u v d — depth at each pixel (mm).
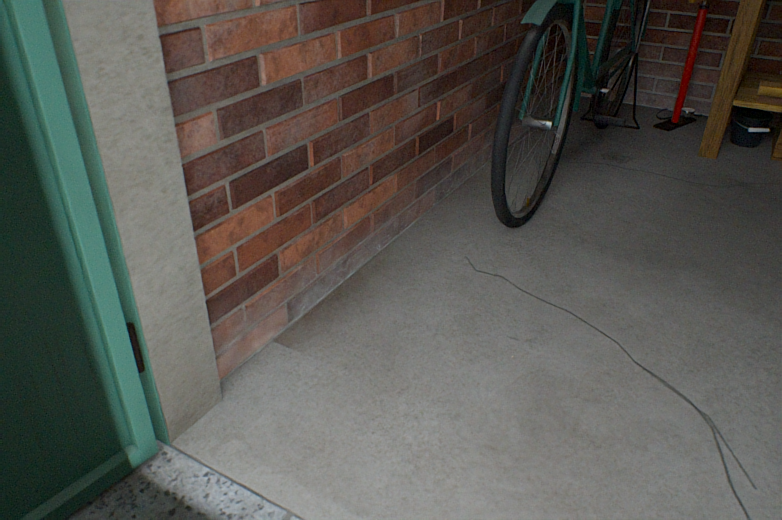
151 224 1043
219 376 1376
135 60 933
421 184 2004
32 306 930
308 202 1501
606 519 1097
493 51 2225
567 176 2374
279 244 1435
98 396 1076
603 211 2124
